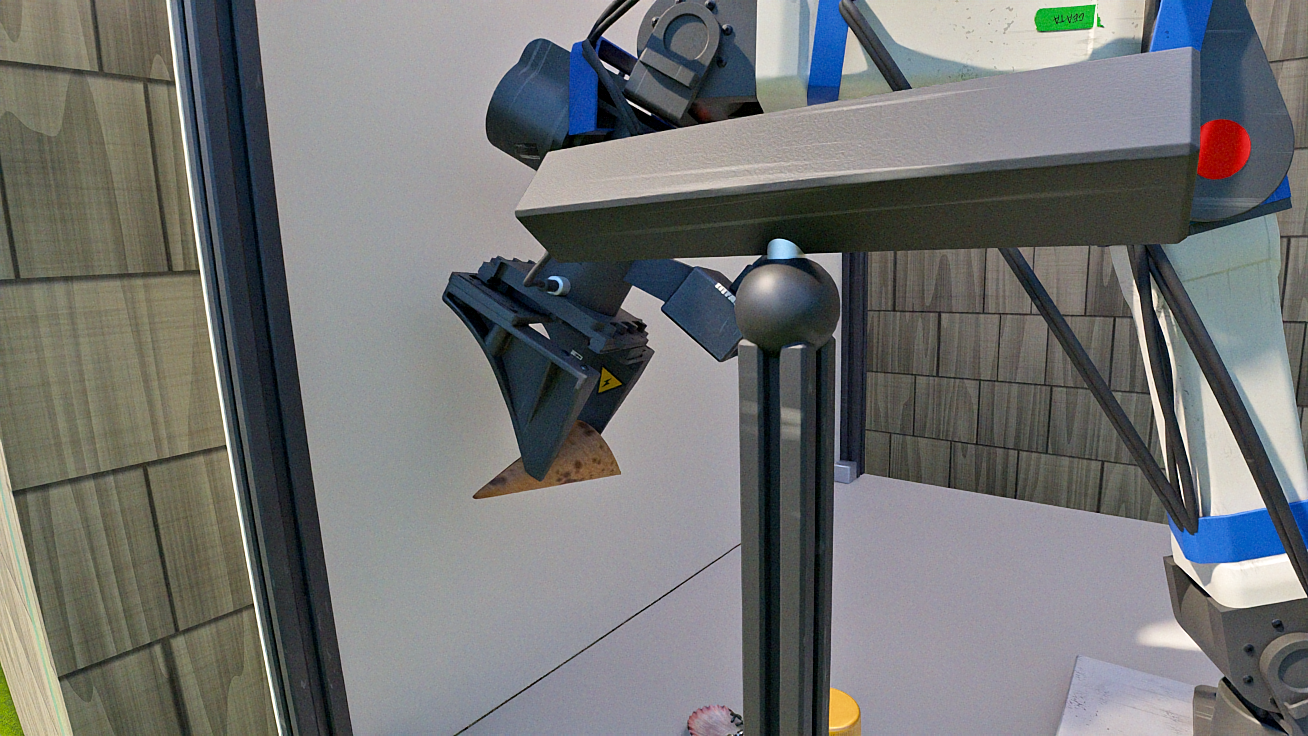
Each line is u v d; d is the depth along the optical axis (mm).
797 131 157
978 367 1314
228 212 314
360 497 412
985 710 485
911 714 486
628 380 448
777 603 186
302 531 356
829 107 156
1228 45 271
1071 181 120
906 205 141
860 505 900
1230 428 297
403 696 446
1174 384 326
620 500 613
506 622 515
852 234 156
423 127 425
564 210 192
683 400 679
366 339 407
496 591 505
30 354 405
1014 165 122
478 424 480
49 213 406
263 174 325
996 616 611
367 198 400
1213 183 282
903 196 139
